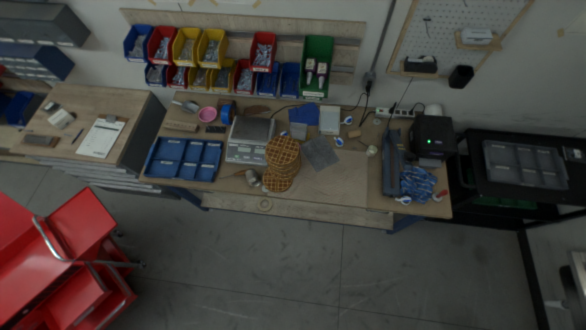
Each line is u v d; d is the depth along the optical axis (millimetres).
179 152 1565
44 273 1538
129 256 2177
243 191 1447
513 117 1593
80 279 1586
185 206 2352
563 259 1741
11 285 1515
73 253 1501
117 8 1250
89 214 1601
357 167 1488
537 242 1955
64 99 1807
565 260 1727
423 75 1224
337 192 1426
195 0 1156
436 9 1031
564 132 1660
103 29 1381
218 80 1425
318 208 2102
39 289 1501
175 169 1516
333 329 1906
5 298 1486
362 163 1498
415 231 2192
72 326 1457
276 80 1362
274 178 1433
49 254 1585
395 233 2190
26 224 1546
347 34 1193
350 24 1146
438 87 1446
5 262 1570
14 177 2536
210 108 1684
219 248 2182
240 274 2089
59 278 1453
